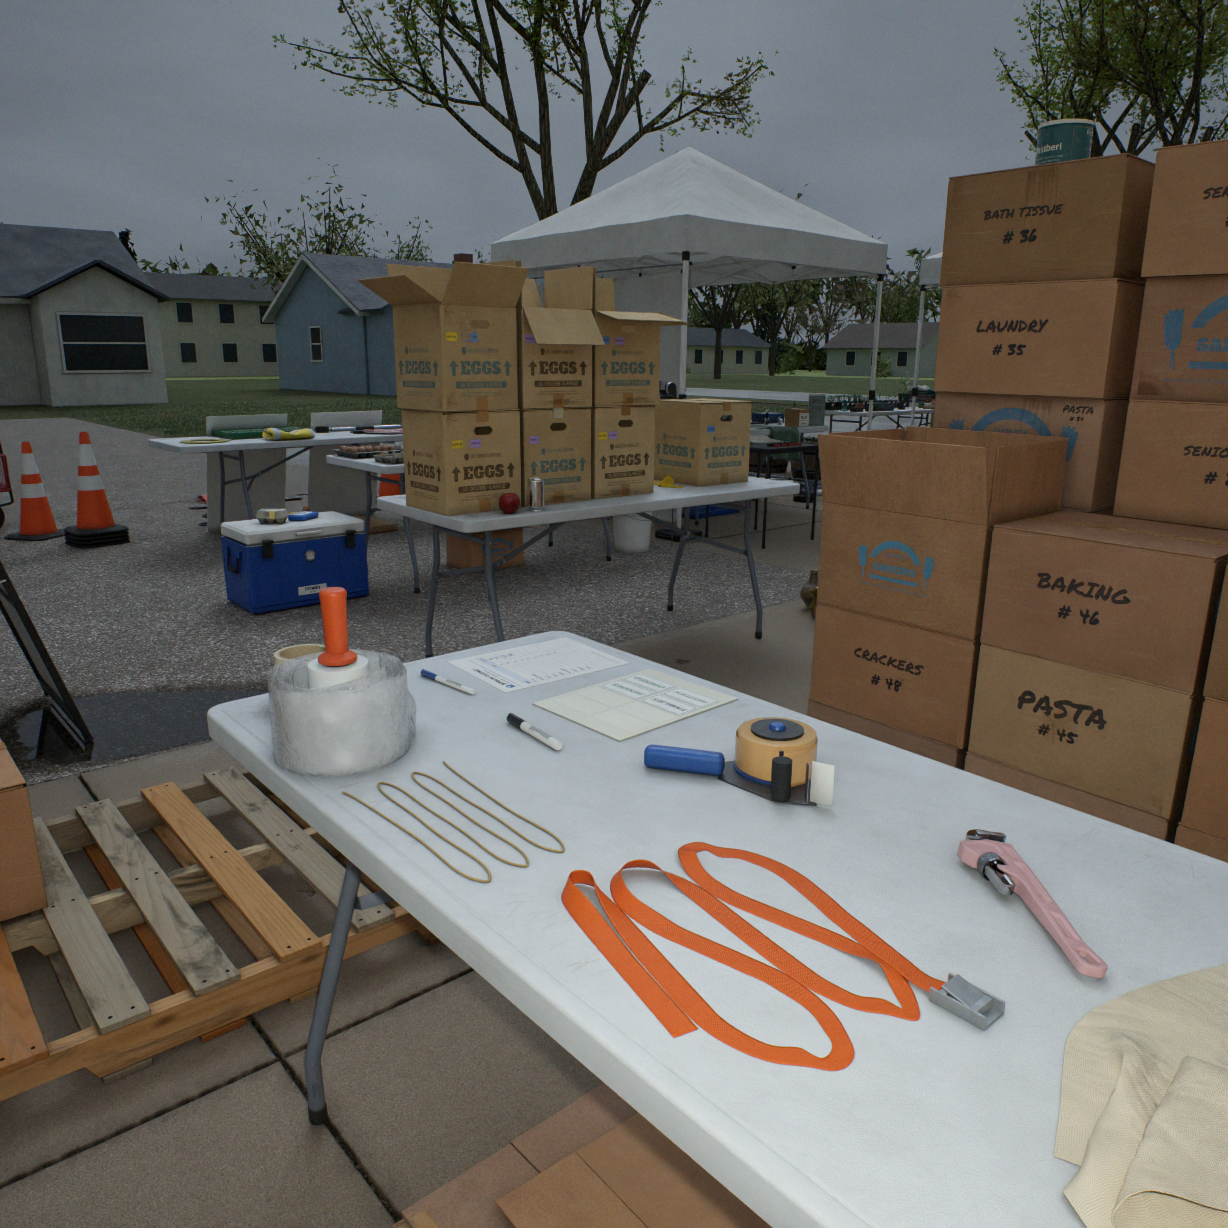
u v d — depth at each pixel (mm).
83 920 2029
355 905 1613
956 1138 704
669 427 4428
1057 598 2249
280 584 4951
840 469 2632
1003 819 1204
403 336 3477
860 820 1200
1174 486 2394
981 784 1304
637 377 3920
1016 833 1168
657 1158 1468
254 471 7254
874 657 2679
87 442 6584
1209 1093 719
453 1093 1724
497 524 3447
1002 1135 707
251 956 2114
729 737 1462
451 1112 1680
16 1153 1570
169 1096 1704
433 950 2146
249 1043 1843
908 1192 658
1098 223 2436
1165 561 2054
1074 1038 809
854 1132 710
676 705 1584
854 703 2759
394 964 2094
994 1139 703
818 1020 832
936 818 1206
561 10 18851
